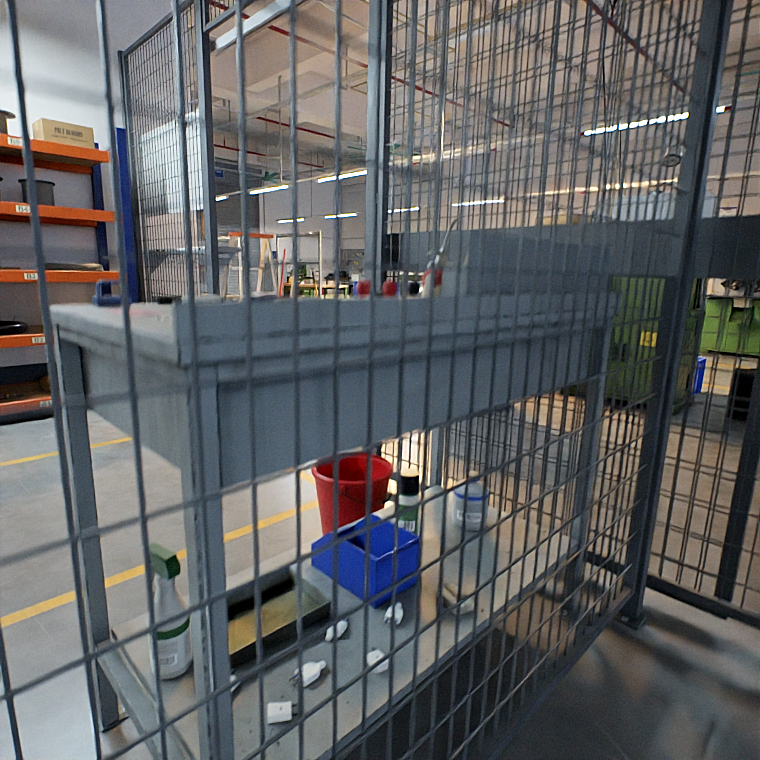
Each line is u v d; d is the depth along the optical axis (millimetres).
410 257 2073
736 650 1366
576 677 1263
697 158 1187
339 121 464
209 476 567
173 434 673
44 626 1397
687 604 1557
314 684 928
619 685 1241
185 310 503
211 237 3095
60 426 343
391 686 678
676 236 1226
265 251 4459
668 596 1595
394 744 1072
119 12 3737
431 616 1121
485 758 908
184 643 936
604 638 1403
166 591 914
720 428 3428
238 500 2193
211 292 3176
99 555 1021
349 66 8785
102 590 1037
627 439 3148
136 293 3546
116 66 3783
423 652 1013
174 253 3687
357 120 9966
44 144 3032
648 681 1255
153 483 2345
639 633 1425
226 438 617
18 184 3486
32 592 1541
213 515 579
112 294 4030
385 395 808
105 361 844
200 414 415
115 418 847
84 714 1125
